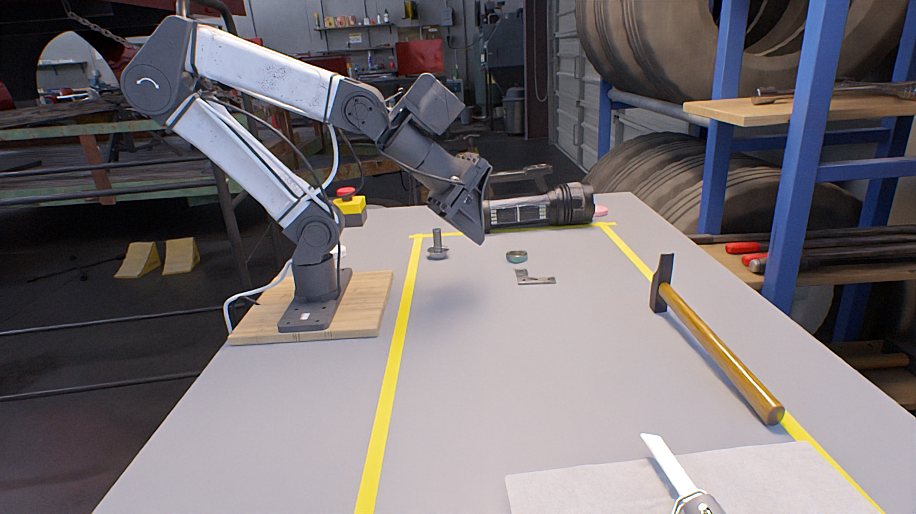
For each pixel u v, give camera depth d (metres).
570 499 0.434
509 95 6.694
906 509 0.405
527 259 0.932
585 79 4.500
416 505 0.441
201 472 0.494
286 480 0.477
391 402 0.574
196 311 2.046
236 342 0.711
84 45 8.913
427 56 6.721
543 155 5.540
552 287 0.818
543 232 1.060
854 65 1.288
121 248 3.545
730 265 1.109
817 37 0.833
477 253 0.976
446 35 8.845
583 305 0.755
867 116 0.916
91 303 2.714
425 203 4.084
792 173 0.918
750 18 1.756
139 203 4.747
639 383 0.575
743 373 0.530
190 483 0.482
